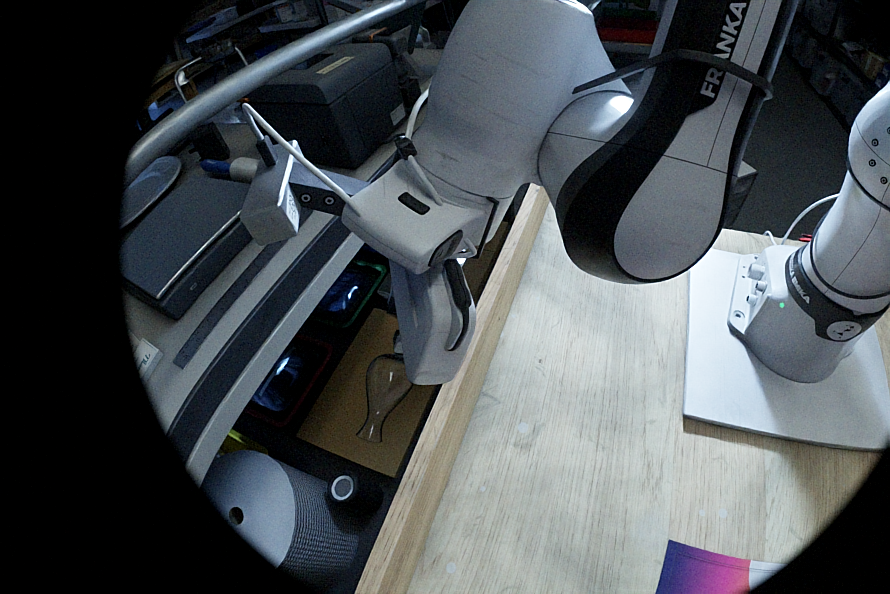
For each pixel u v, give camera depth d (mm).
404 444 901
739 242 619
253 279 462
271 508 566
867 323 342
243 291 447
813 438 377
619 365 470
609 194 173
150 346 372
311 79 536
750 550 312
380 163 650
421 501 310
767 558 302
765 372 441
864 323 342
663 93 156
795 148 2309
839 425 382
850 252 314
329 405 973
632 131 167
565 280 573
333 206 240
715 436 400
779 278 433
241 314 422
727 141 169
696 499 355
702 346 473
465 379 383
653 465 383
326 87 534
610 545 330
